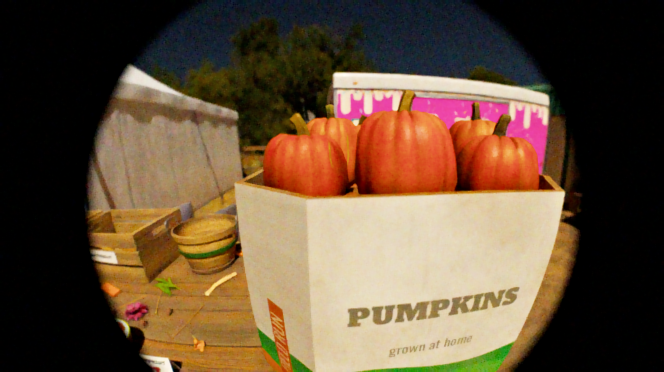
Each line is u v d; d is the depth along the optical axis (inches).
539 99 116.19
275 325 15.03
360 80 107.93
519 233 11.27
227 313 25.35
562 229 122.93
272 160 13.30
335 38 734.19
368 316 11.88
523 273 12.09
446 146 11.57
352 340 12.33
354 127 20.49
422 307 12.03
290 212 10.81
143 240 29.51
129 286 28.63
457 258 11.29
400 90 110.86
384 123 11.80
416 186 11.41
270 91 505.48
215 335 22.01
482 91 113.27
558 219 11.29
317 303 11.37
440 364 13.87
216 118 216.07
